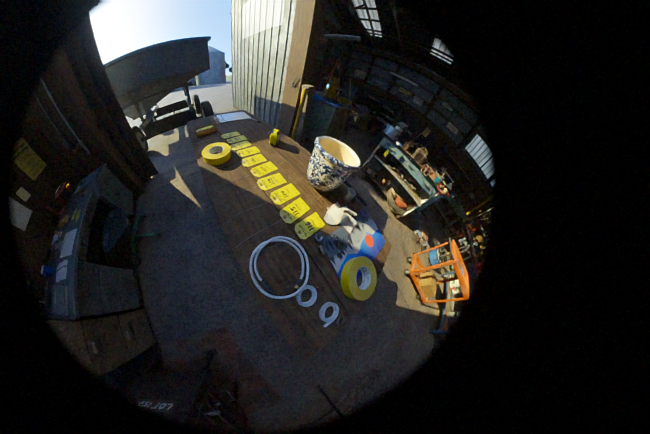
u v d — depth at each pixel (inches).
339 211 14.70
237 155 22.97
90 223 17.11
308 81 50.21
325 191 16.94
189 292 30.94
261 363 15.95
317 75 139.61
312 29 22.26
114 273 18.96
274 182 18.94
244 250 12.81
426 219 45.73
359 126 153.85
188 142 86.06
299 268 11.56
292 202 16.83
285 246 13.18
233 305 29.91
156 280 31.08
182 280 33.19
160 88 47.44
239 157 22.50
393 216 50.32
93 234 27.07
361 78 125.59
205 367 10.53
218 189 17.78
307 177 18.42
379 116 136.20
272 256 12.47
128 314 14.89
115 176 37.08
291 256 12.44
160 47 24.28
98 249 26.96
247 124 32.43
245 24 44.54
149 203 51.31
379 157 53.02
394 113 104.47
